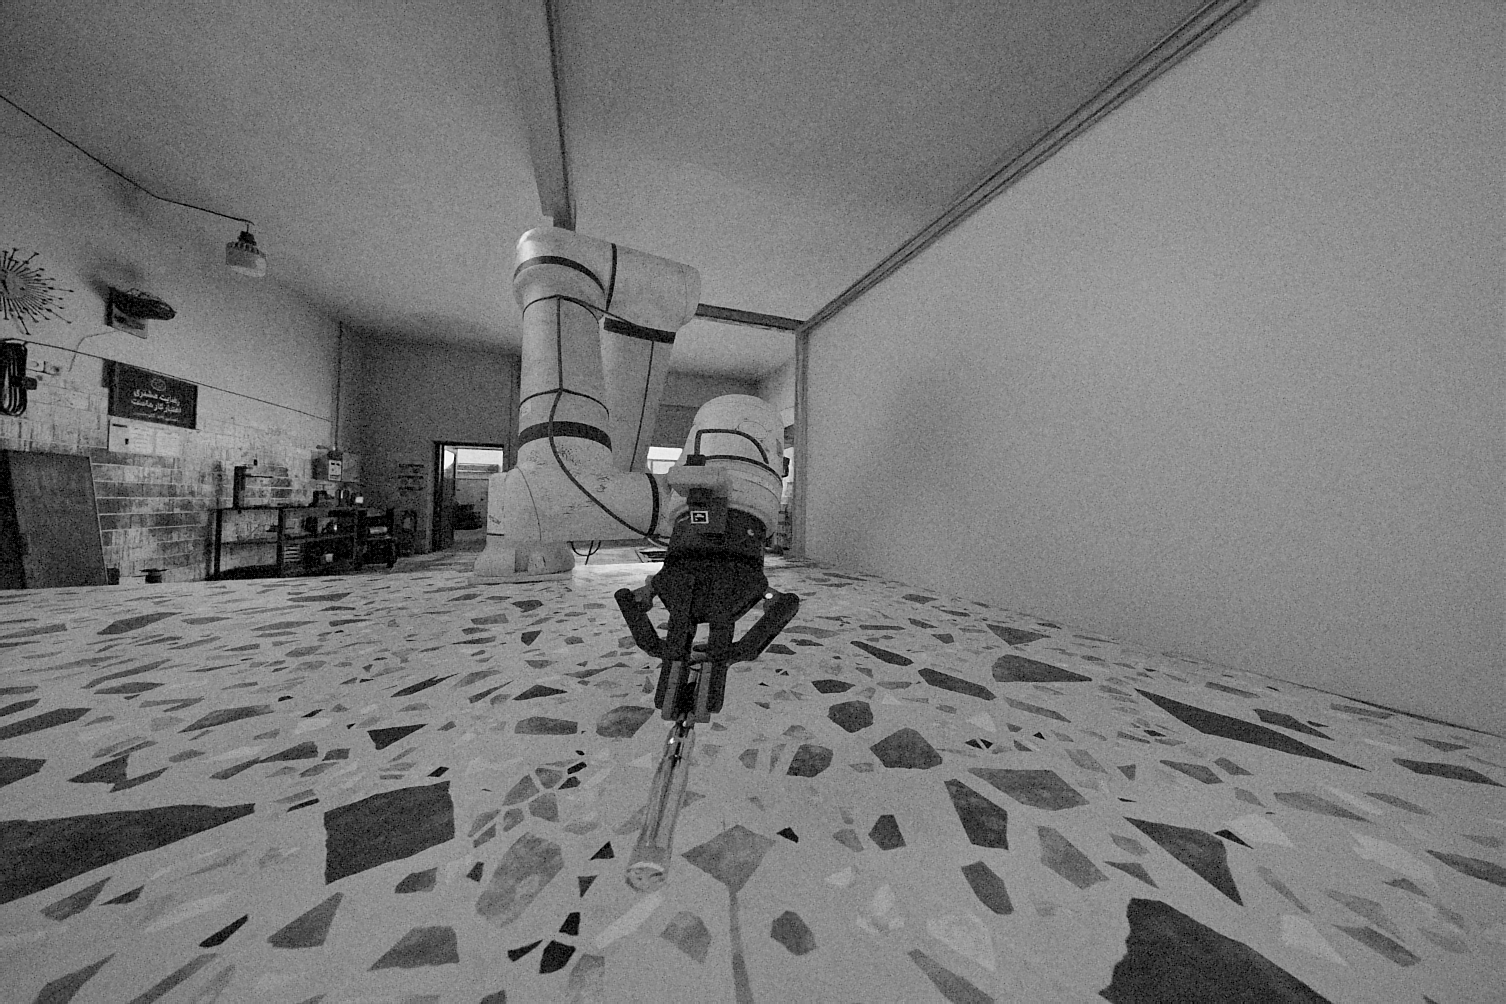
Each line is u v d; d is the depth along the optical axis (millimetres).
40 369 2335
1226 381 447
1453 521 329
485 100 2210
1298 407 402
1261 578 421
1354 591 370
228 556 3574
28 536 2187
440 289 4212
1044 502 620
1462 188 329
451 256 3636
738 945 159
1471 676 321
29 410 2307
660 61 2005
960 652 475
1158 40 485
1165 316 496
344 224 3226
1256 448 426
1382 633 357
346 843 204
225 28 1883
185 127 2391
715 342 5536
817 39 1902
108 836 206
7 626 532
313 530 4600
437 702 345
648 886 132
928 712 338
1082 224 582
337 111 2282
